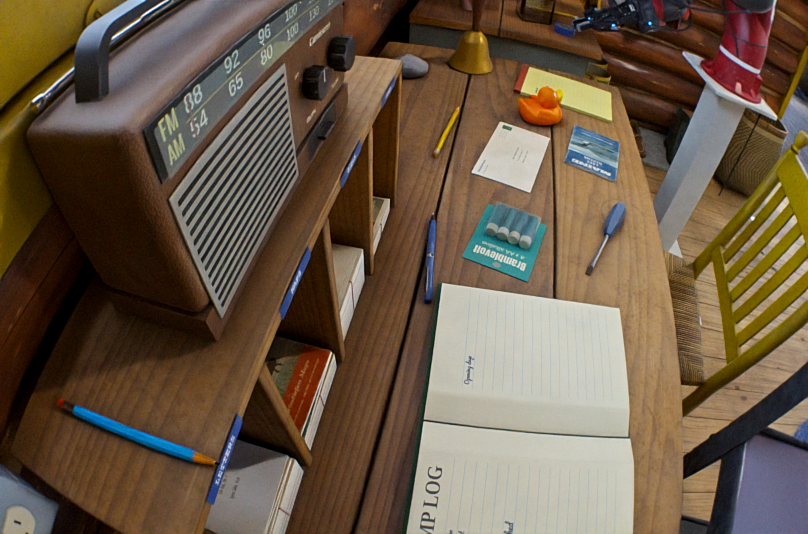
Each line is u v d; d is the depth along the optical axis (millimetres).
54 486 174
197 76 162
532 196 641
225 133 198
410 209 612
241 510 322
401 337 496
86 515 273
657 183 1908
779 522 409
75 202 166
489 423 430
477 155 691
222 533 308
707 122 1014
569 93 833
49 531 169
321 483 394
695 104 1959
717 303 1493
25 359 214
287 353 429
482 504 370
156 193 159
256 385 254
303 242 288
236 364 234
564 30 959
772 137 1607
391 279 540
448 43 1035
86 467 186
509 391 445
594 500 369
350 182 432
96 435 198
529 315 501
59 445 190
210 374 229
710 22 1567
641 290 547
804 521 398
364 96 398
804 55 1407
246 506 325
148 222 166
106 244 187
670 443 420
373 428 431
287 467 352
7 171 142
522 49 1000
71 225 182
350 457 411
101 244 188
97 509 173
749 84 849
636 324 514
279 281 268
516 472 389
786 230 1818
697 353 846
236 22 186
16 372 203
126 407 211
